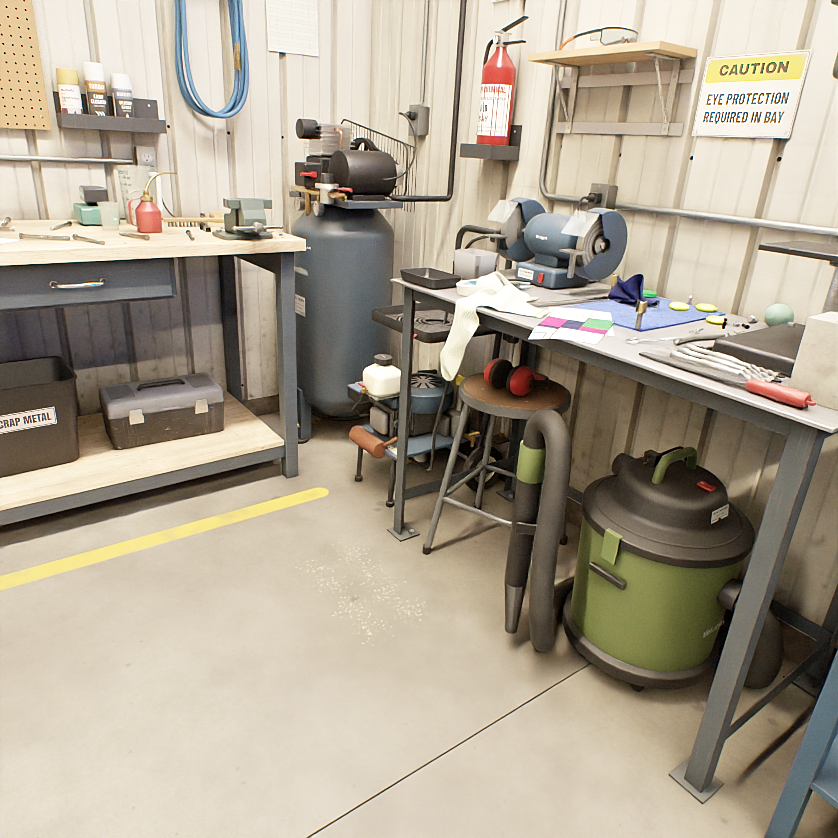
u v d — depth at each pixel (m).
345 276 2.419
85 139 2.217
